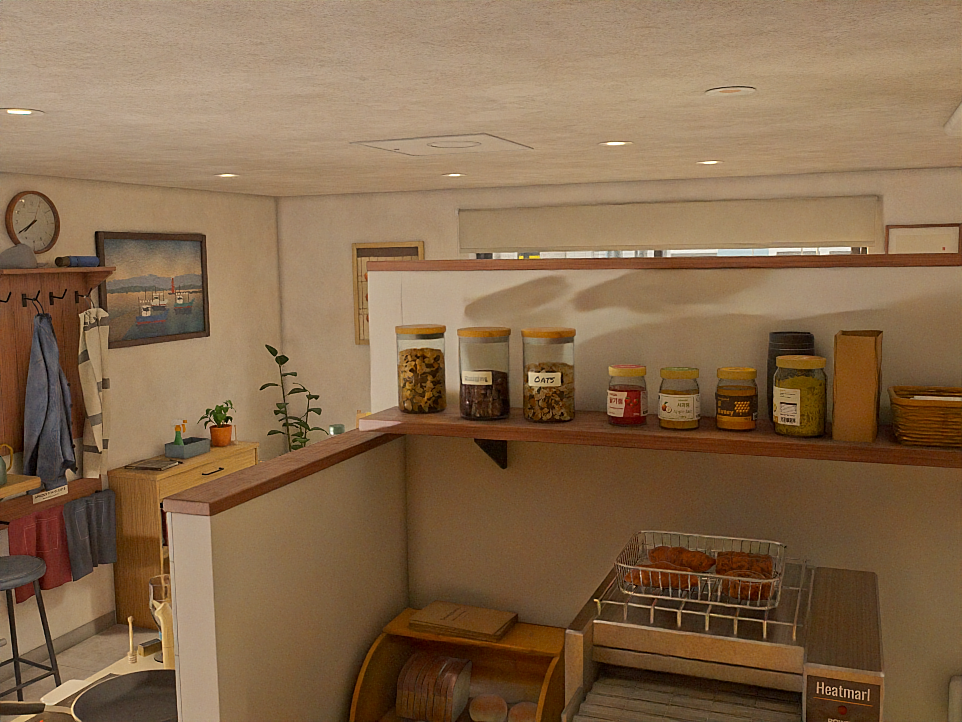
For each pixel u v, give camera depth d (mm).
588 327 1837
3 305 4002
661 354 1789
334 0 1399
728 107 2509
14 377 4064
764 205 4776
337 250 5786
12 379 4054
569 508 1891
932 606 1659
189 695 1453
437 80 2054
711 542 1792
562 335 1700
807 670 1243
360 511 1835
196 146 3194
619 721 1311
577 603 1906
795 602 1458
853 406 1514
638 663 1379
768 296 1706
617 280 1806
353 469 1805
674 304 1770
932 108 2585
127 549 4618
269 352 5877
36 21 1494
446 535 2000
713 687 1403
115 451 4663
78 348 4397
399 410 1891
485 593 1980
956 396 1578
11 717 3748
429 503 2007
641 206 5006
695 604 1456
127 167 3885
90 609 4535
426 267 1944
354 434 1909
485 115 2584
